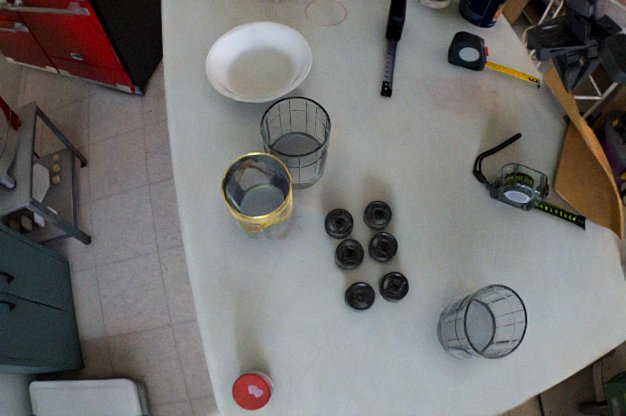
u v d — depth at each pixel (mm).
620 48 312
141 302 1562
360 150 589
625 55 310
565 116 1827
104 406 1281
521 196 525
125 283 1586
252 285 525
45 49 1610
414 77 634
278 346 500
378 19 677
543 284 523
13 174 1182
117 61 1542
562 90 494
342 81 629
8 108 1082
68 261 1605
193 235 547
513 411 1405
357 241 531
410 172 578
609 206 524
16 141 1119
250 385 426
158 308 1555
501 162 586
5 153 1054
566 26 393
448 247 542
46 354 1192
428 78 634
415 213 558
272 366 492
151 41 1726
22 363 1022
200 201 563
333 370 490
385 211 543
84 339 1501
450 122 607
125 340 1508
